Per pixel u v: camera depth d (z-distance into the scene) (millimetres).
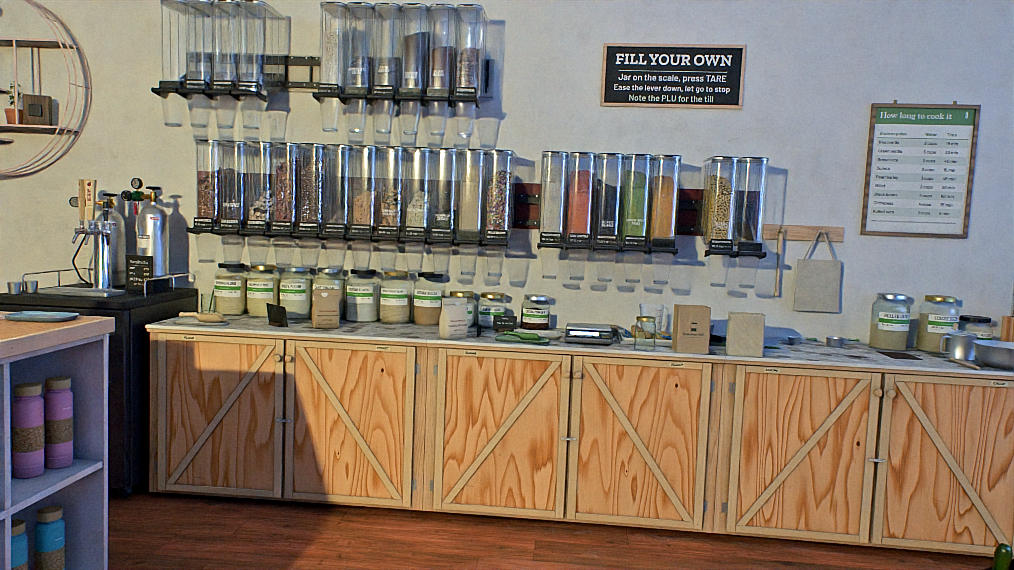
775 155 3594
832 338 3520
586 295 3734
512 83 3679
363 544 3079
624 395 3224
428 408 3321
